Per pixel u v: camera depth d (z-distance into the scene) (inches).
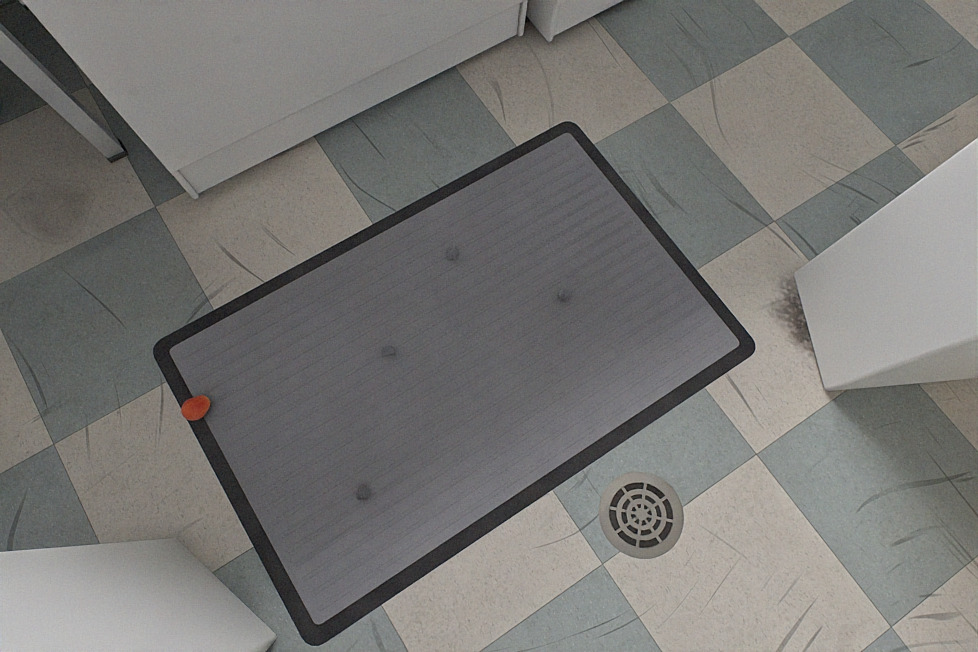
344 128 42.38
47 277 38.44
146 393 36.42
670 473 35.92
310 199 40.64
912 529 35.36
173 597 27.55
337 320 37.91
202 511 34.51
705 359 37.86
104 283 38.44
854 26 46.41
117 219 39.79
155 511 34.43
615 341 38.02
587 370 37.42
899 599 34.20
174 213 40.04
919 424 37.25
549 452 35.85
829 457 36.48
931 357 29.63
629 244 40.08
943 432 37.14
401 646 32.74
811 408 37.35
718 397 37.39
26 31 44.05
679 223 40.91
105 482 34.82
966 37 46.41
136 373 36.77
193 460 35.33
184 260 39.06
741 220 41.12
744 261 40.21
